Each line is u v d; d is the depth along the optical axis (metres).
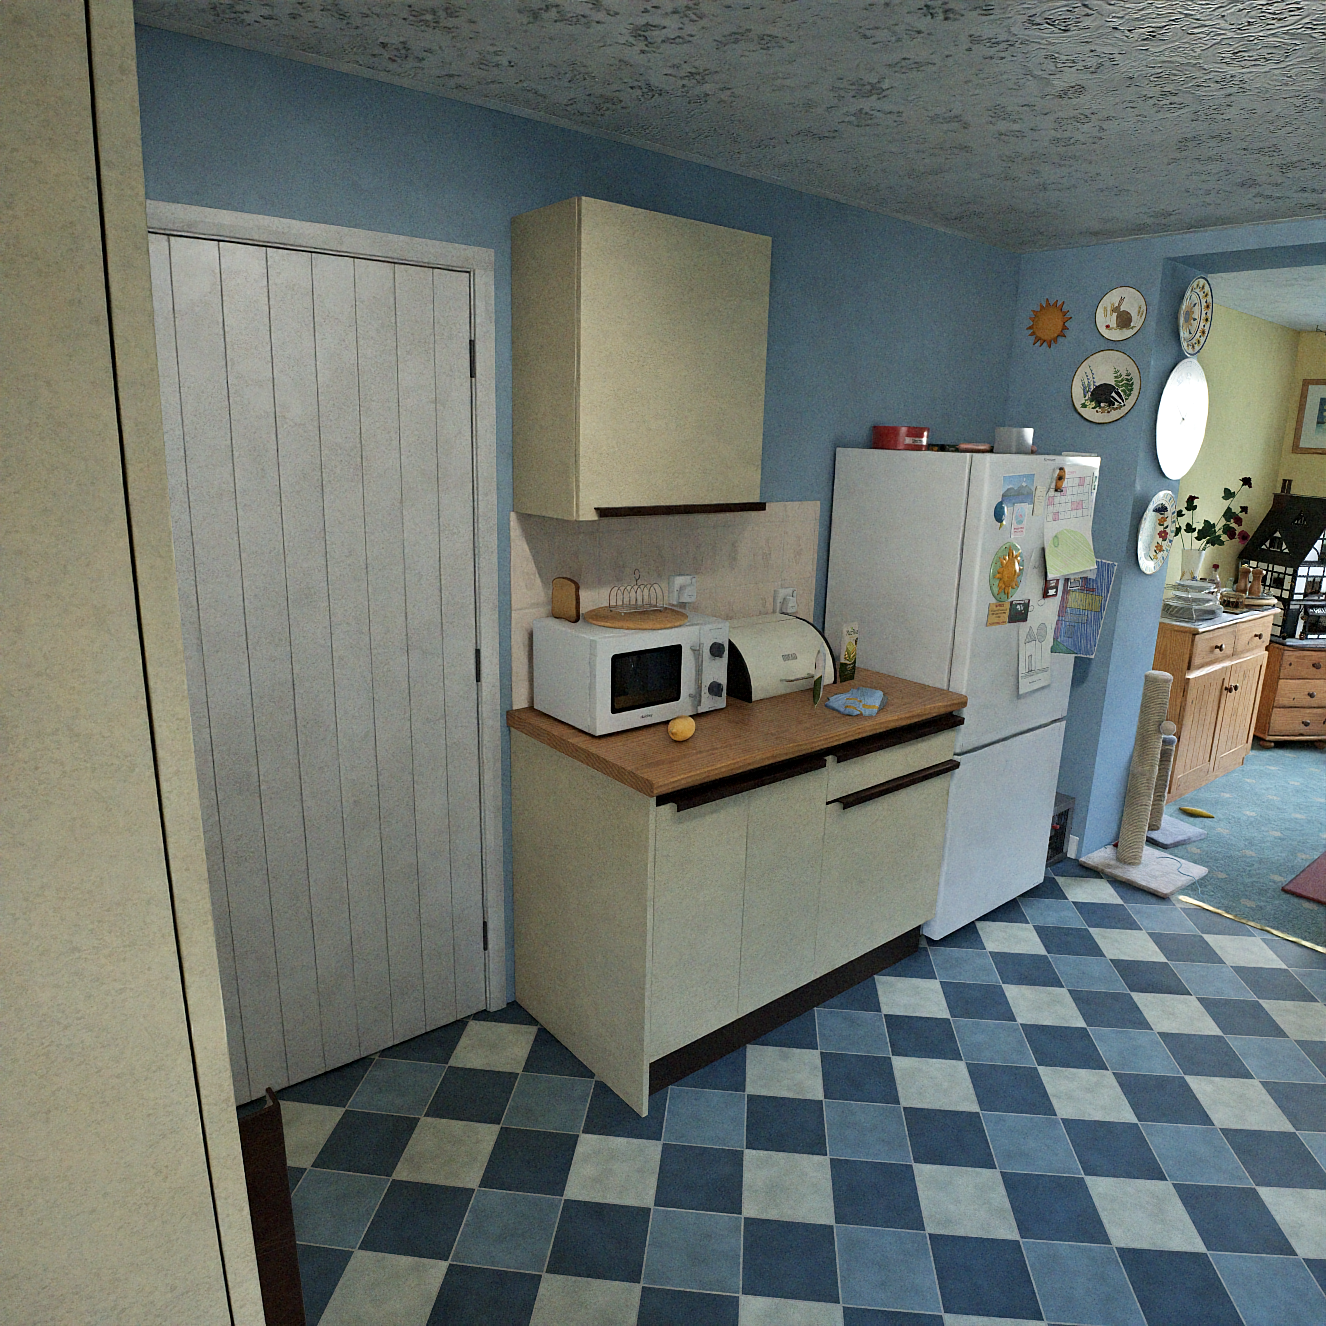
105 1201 0.482
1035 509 2.883
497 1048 2.523
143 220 0.408
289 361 1.985
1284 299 4.360
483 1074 2.417
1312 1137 2.228
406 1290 1.781
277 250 1.922
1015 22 1.611
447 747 2.429
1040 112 2.057
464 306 2.212
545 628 2.404
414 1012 2.529
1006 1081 2.436
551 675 2.412
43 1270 0.468
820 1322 1.740
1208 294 3.395
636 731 2.376
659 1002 2.229
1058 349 3.556
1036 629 3.044
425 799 2.419
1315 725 5.191
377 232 2.030
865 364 3.161
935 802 2.844
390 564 2.227
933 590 2.881
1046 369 3.606
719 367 2.353
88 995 0.458
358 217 2.010
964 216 3.063
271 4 1.610
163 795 0.464
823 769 2.451
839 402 3.116
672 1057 2.377
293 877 2.228
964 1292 1.807
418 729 2.365
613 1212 1.989
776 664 2.728
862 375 3.163
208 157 1.801
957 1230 1.958
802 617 3.204
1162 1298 1.790
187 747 0.467
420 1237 1.906
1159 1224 1.972
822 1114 2.304
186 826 0.474
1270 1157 2.164
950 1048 2.569
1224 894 3.491
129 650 0.440
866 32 1.683
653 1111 2.301
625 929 2.220
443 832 2.474
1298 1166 2.134
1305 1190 2.061
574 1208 1.997
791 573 3.123
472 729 2.467
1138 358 3.327
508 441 2.360
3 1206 0.449
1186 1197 2.046
